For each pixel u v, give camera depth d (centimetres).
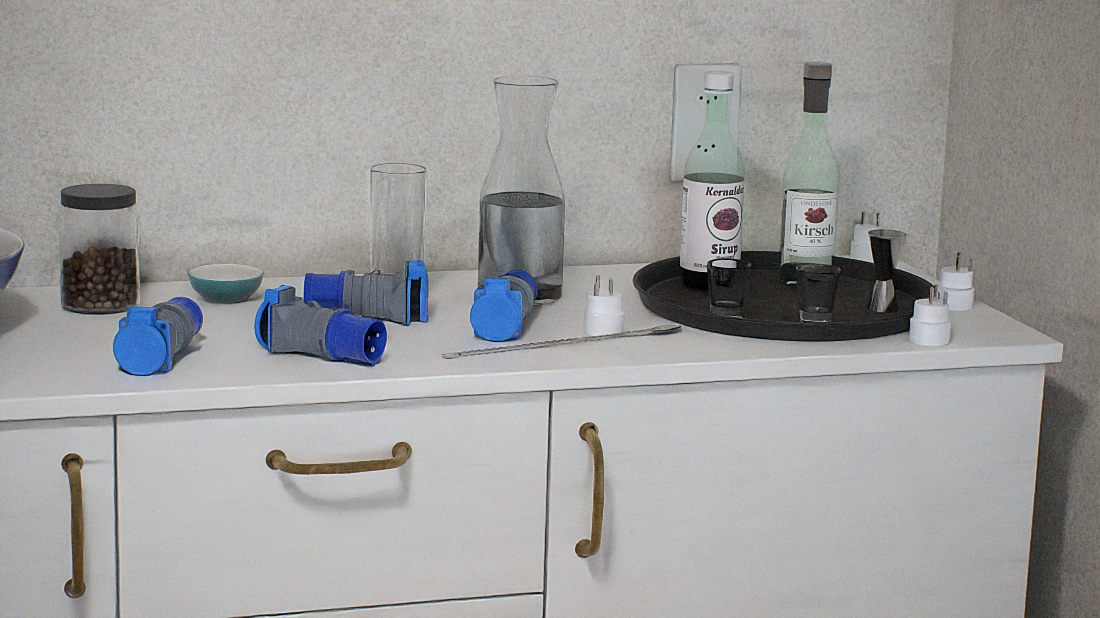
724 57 277.4
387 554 230.6
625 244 279.6
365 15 263.2
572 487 234.9
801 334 243.2
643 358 235.2
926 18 284.1
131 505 221.5
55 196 257.8
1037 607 271.2
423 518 230.8
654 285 265.4
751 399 238.4
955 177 286.8
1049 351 246.2
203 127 260.8
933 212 290.9
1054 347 246.2
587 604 238.7
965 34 282.6
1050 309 265.1
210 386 220.4
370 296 244.6
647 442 236.1
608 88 274.0
